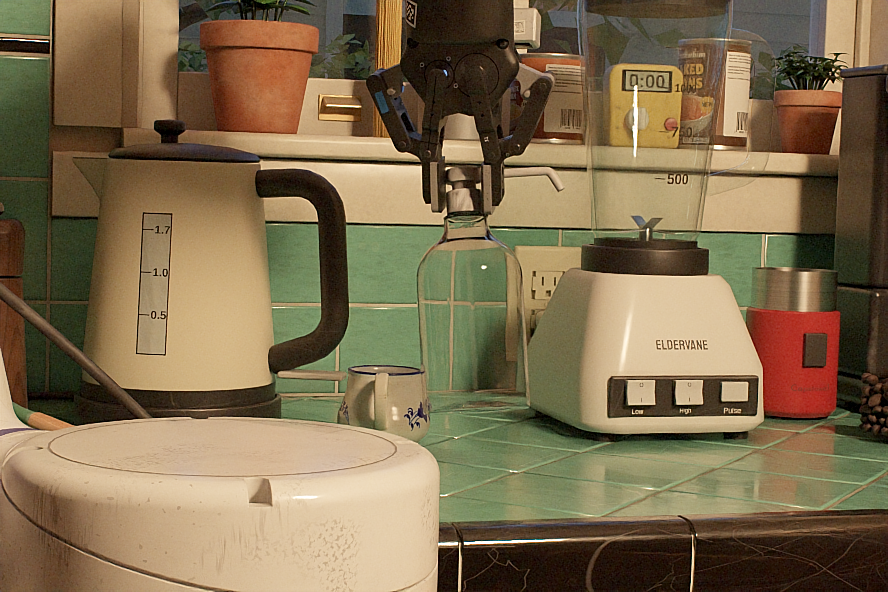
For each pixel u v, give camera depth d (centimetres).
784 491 113.4
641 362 132.1
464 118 156.0
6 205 145.7
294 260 153.4
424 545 57.0
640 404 130.8
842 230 157.8
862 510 104.2
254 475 53.7
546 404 140.1
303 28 150.5
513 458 123.4
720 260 165.8
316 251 153.9
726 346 134.7
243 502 51.9
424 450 60.1
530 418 145.5
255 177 130.6
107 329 127.5
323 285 130.6
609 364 131.6
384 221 155.1
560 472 118.1
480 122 113.3
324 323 130.6
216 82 151.6
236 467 55.0
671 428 133.1
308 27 151.1
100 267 128.8
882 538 102.2
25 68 145.2
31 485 54.1
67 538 52.9
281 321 153.5
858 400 154.9
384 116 115.1
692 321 134.5
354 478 54.1
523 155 156.8
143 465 54.9
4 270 130.4
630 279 134.5
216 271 127.0
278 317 153.4
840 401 163.6
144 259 126.1
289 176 130.2
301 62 151.8
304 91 154.0
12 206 145.9
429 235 156.9
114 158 130.2
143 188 126.4
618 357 131.8
